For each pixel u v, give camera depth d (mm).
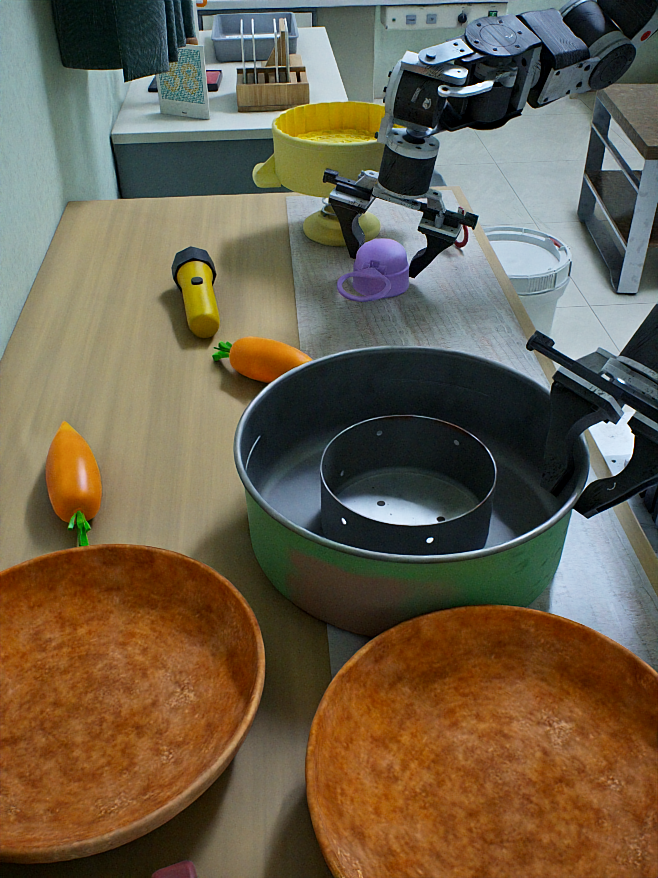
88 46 1209
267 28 2176
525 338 906
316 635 596
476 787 488
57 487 672
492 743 511
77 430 789
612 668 525
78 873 467
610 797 482
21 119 1024
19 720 529
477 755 504
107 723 526
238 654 549
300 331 923
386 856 453
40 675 556
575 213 3081
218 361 880
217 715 522
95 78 1491
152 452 762
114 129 1605
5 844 452
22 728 524
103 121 1543
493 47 852
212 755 495
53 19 1211
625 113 2548
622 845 459
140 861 472
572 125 3866
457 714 526
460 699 533
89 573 600
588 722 517
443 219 928
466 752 506
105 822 469
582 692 529
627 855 454
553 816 474
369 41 2705
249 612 547
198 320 896
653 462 558
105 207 1205
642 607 611
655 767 487
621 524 682
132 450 764
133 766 503
